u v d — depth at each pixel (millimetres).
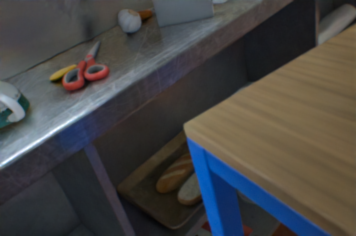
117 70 524
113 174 854
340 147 247
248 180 268
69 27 686
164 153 951
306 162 243
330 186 219
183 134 998
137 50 582
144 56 548
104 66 522
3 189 372
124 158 868
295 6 939
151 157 929
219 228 382
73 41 700
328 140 257
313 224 220
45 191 725
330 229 203
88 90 484
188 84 982
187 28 619
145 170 909
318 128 271
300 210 222
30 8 623
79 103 454
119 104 461
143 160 920
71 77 545
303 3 918
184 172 841
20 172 382
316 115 287
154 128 922
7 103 425
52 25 660
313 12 912
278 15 990
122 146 854
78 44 731
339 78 327
